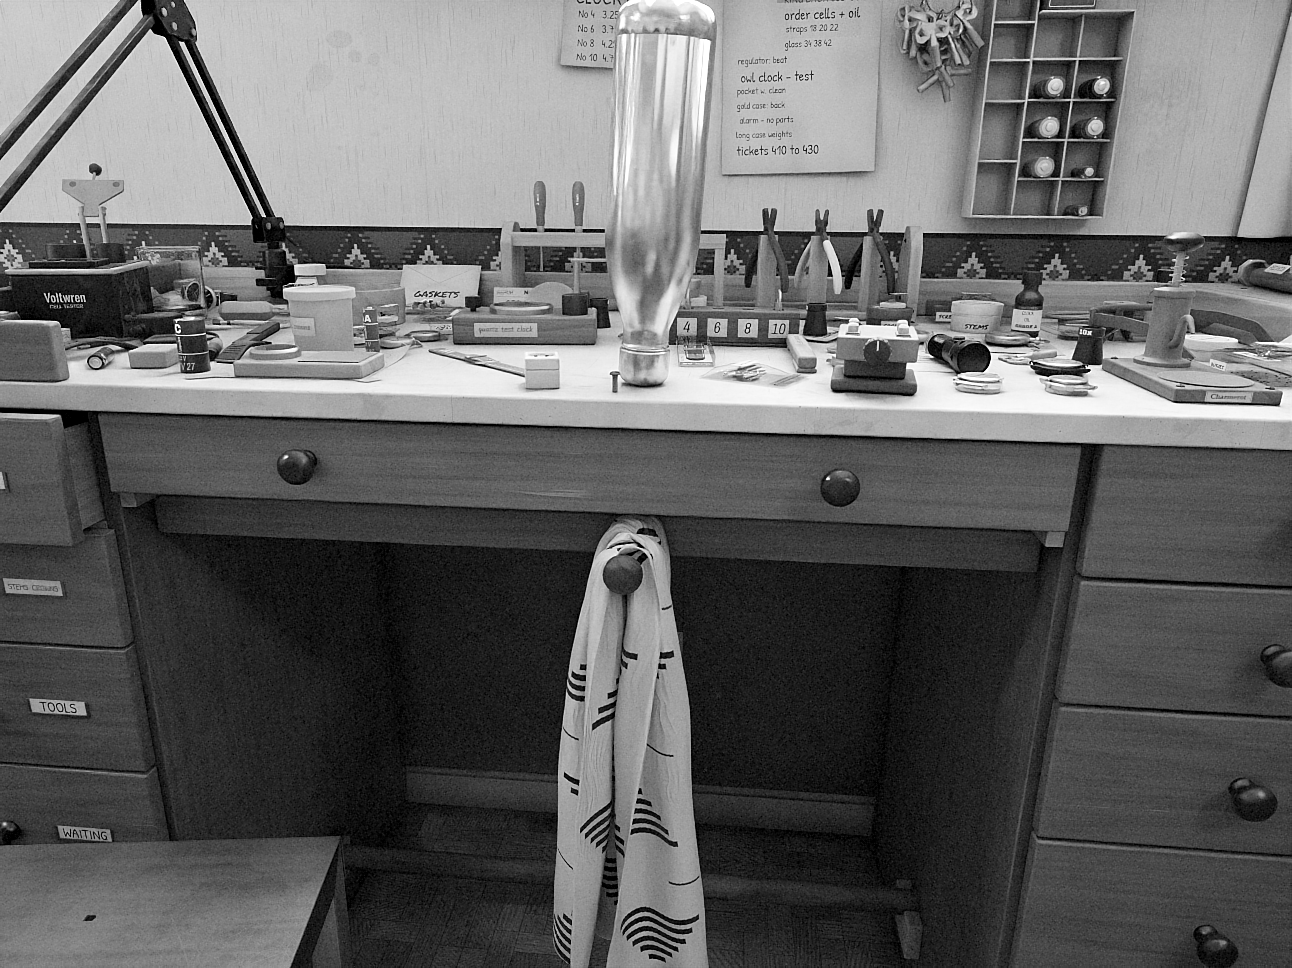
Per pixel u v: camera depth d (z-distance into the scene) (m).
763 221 1.227
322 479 0.797
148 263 1.124
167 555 0.919
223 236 1.398
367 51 1.296
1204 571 0.739
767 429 0.735
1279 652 0.731
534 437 0.765
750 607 1.475
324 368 0.808
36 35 1.336
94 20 1.321
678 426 0.741
